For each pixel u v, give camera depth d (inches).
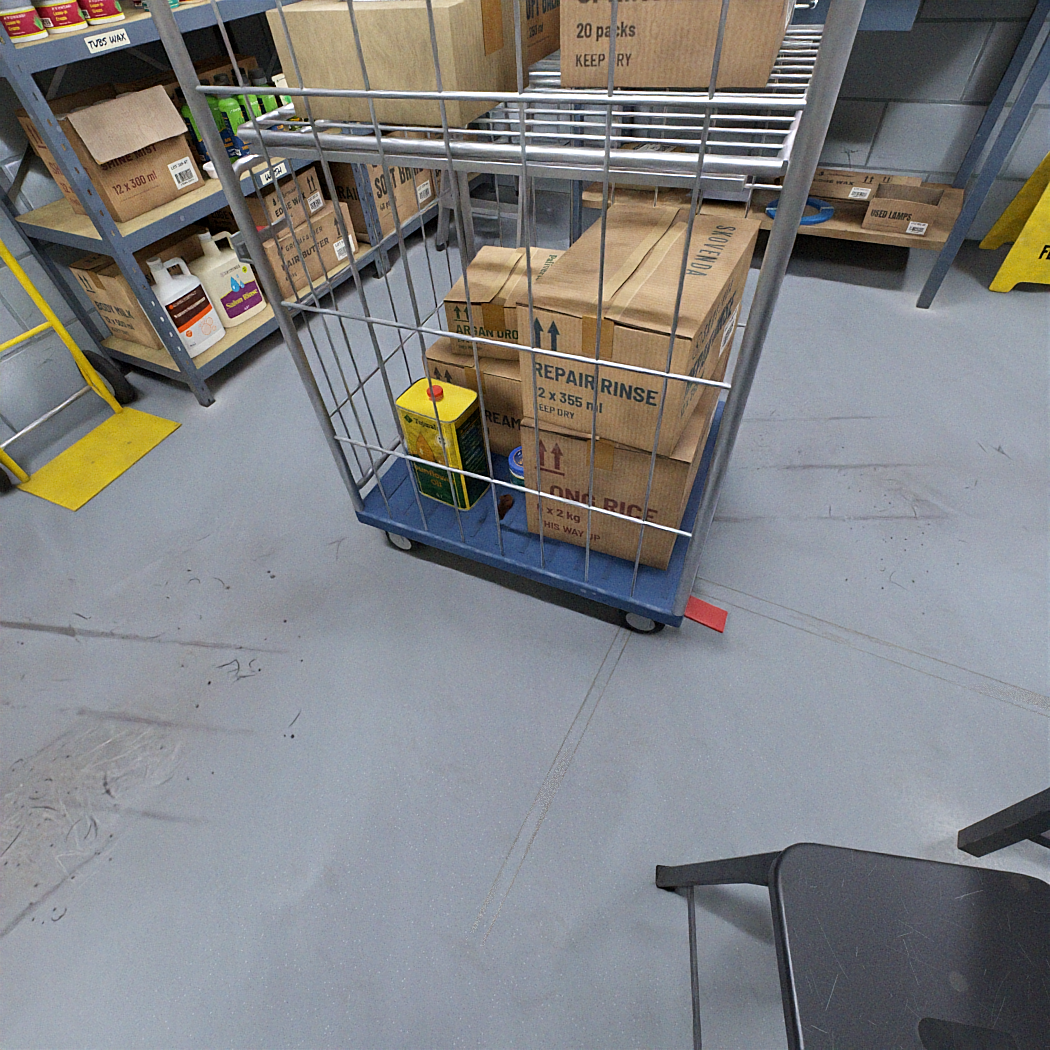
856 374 69.51
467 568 54.63
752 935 34.55
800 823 38.28
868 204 82.33
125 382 74.04
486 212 94.00
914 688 43.66
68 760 45.18
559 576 45.32
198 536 60.23
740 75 26.96
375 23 25.14
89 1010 34.68
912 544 52.42
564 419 38.59
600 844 38.39
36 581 57.86
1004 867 35.79
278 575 55.90
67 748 45.84
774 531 54.66
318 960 35.42
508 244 101.69
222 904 37.81
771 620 48.44
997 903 19.74
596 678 46.20
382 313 88.76
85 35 52.44
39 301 63.87
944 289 80.59
